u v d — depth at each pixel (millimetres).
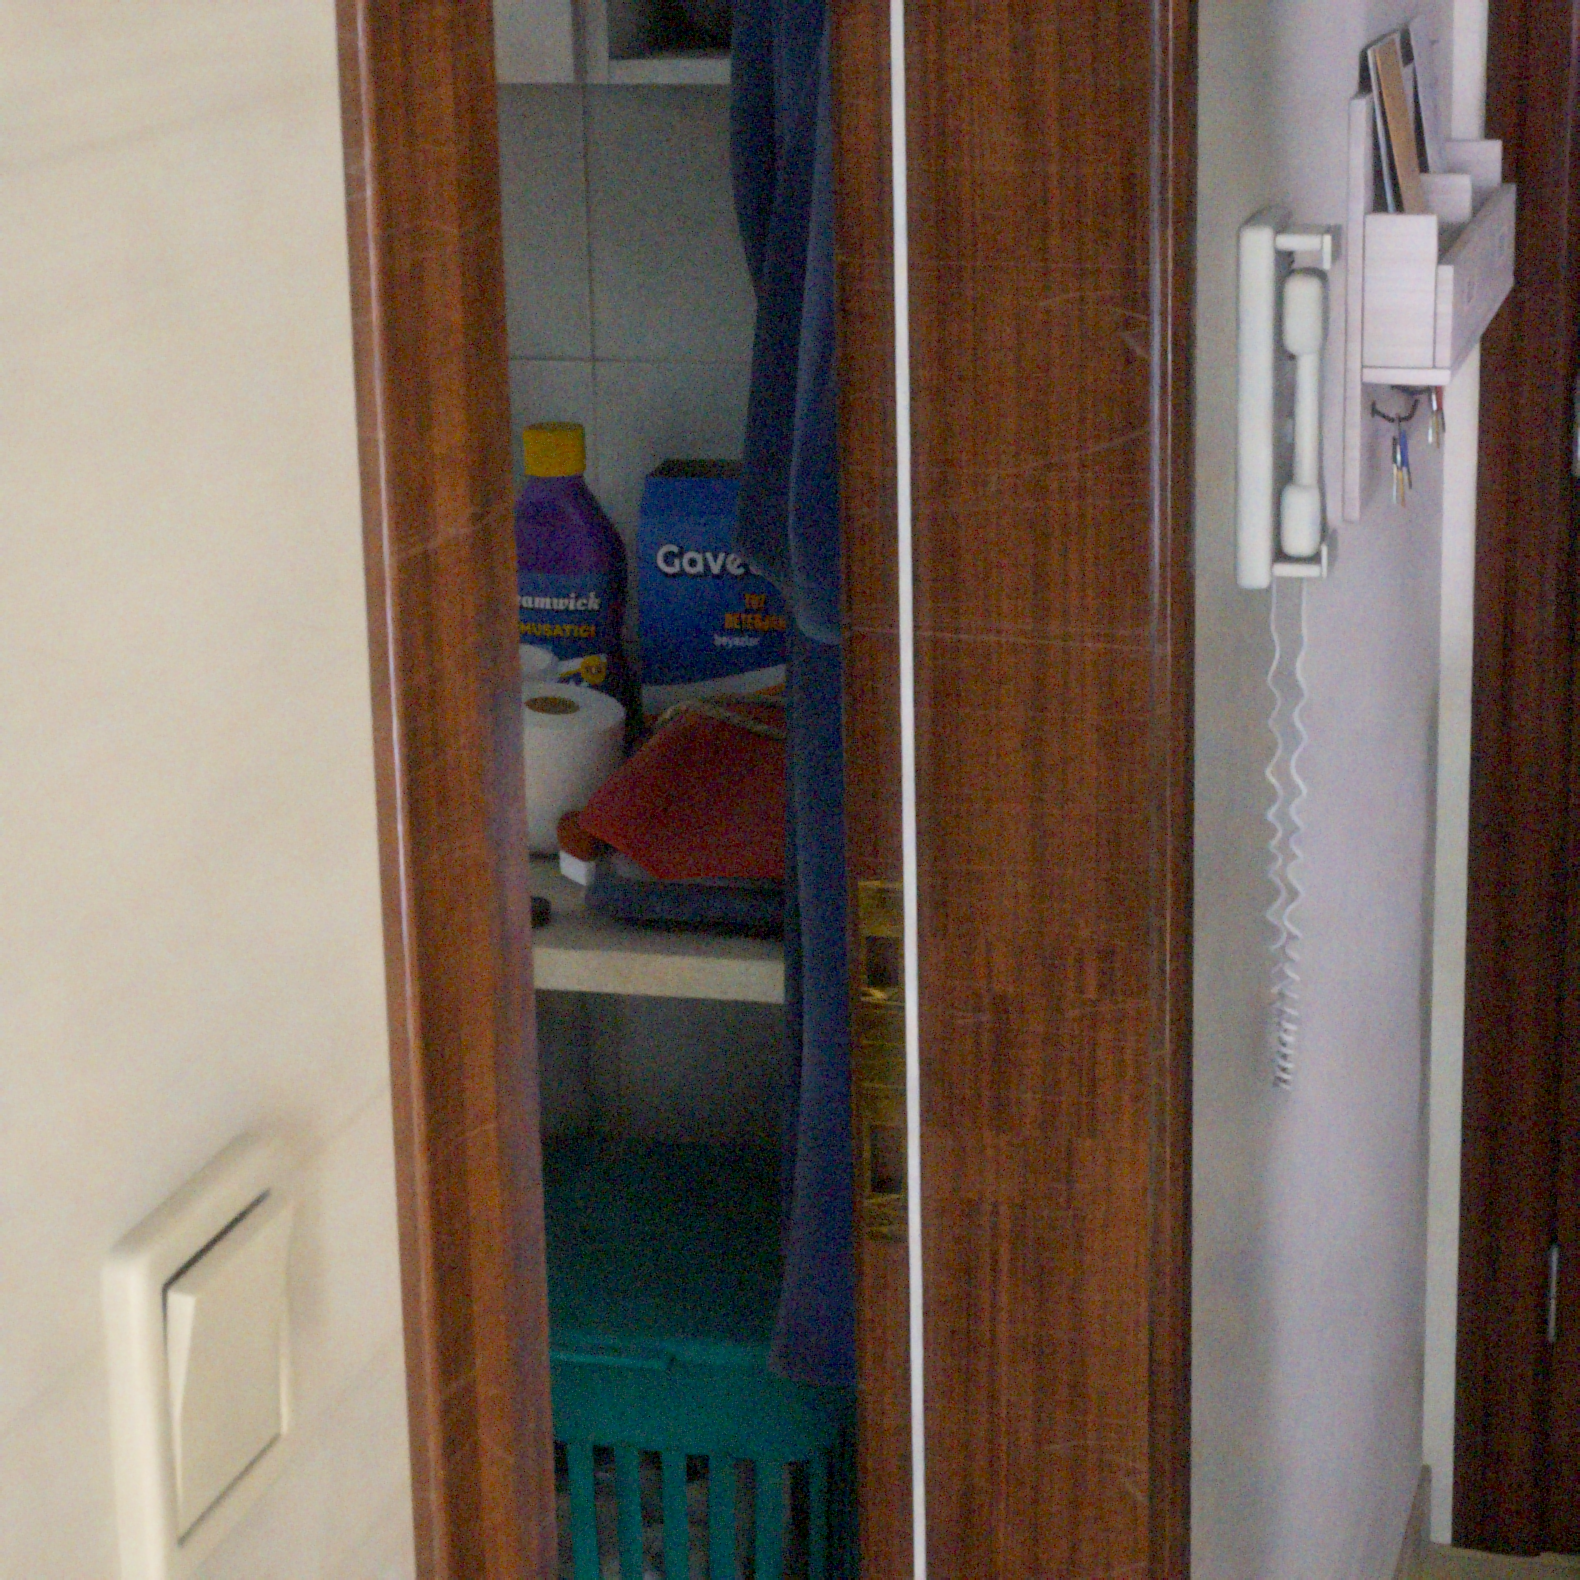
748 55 2359
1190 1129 2176
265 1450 904
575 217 3197
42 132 779
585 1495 2864
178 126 841
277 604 907
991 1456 2200
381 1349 997
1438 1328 3721
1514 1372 3698
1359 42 2781
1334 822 2856
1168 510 2050
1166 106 1995
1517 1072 3621
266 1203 891
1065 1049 2125
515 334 3237
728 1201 3055
